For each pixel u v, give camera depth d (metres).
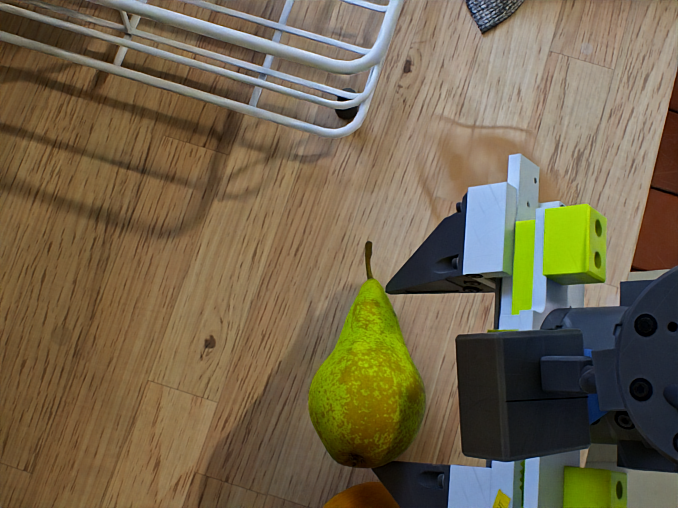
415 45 0.532
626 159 0.517
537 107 0.524
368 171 0.512
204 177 0.509
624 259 0.502
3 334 0.484
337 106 0.441
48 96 0.519
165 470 0.468
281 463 0.470
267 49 0.394
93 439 0.471
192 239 0.500
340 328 0.489
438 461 0.472
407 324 0.490
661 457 0.324
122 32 0.531
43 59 0.525
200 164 0.511
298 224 0.503
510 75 0.529
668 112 1.509
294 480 0.468
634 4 0.542
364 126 0.519
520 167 0.397
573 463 0.368
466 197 0.401
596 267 0.359
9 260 0.495
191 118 0.518
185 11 0.535
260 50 0.396
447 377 0.484
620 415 0.322
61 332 0.485
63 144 0.512
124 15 0.490
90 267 0.495
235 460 0.470
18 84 0.521
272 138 0.516
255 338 0.487
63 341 0.484
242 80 0.444
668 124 1.504
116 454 0.470
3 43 0.527
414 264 0.427
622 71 0.531
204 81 0.524
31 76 0.522
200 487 0.467
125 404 0.476
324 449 0.473
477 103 0.524
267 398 0.479
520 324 0.352
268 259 0.498
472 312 0.493
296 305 0.492
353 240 0.502
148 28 0.532
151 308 0.490
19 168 0.508
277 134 0.516
